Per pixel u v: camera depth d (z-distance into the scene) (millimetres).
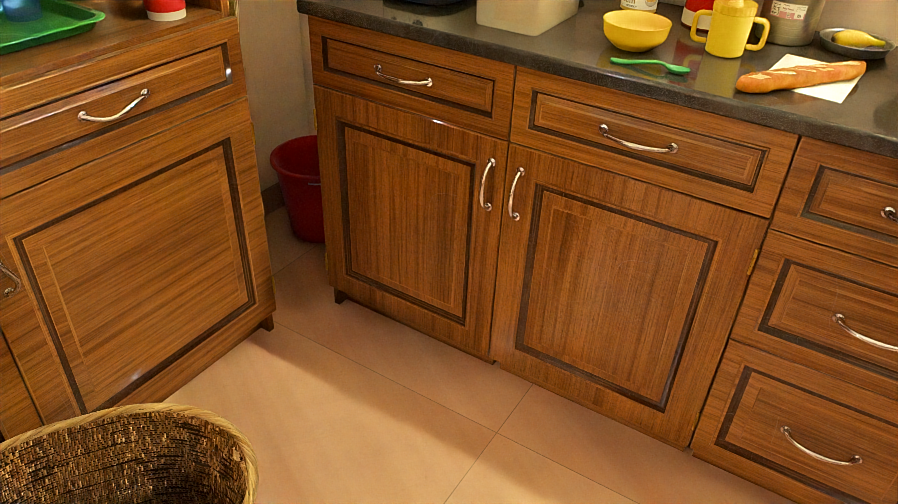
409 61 1333
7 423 1176
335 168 1580
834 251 1064
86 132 1128
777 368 1214
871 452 1194
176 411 1209
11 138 1023
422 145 1405
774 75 1046
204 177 1372
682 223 1180
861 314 1089
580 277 1353
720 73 1116
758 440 1310
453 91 1305
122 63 1136
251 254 1568
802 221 1069
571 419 1556
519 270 1428
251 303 1632
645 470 1449
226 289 1537
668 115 1103
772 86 1045
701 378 1312
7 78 1009
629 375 1405
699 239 1184
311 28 1419
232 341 1613
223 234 1471
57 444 1182
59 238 1146
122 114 1127
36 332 1166
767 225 1103
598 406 1492
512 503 1372
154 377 1434
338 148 1542
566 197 1289
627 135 1158
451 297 1579
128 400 1396
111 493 1259
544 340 1486
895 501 1220
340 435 1496
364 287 1730
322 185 1632
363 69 1398
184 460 1262
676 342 1311
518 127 1265
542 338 1486
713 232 1157
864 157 978
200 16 1270
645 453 1485
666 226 1206
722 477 1441
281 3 1973
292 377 1632
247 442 1154
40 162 1073
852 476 1237
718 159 1094
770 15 1241
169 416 1216
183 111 1273
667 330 1303
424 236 1532
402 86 1371
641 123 1139
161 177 1288
